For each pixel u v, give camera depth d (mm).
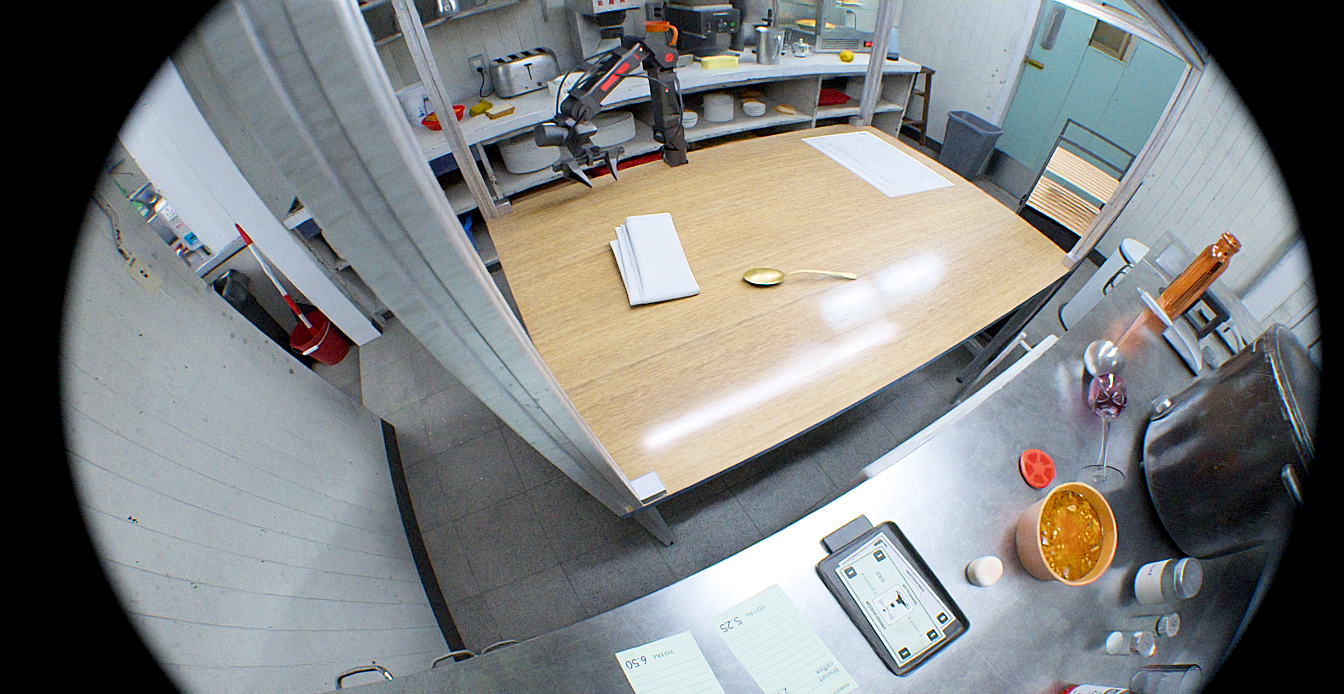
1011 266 876
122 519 248
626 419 685
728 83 1625
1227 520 258
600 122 1749
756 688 352
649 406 697
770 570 431
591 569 1220
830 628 387
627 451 653
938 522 446
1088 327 607
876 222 962
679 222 969
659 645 385
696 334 777
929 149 2725
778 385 711
